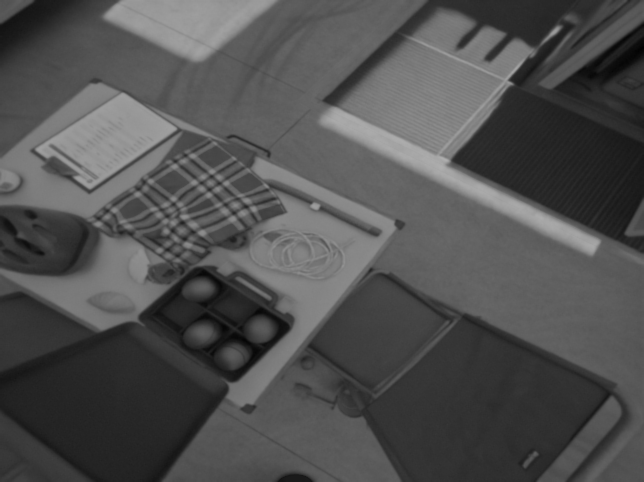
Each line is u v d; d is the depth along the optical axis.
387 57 1.420
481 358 0.581
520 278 1.199
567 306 1.178
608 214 1.269
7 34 1.398
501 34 1.469
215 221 0.458
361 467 1.041
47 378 0.297
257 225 0.512
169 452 0.296
